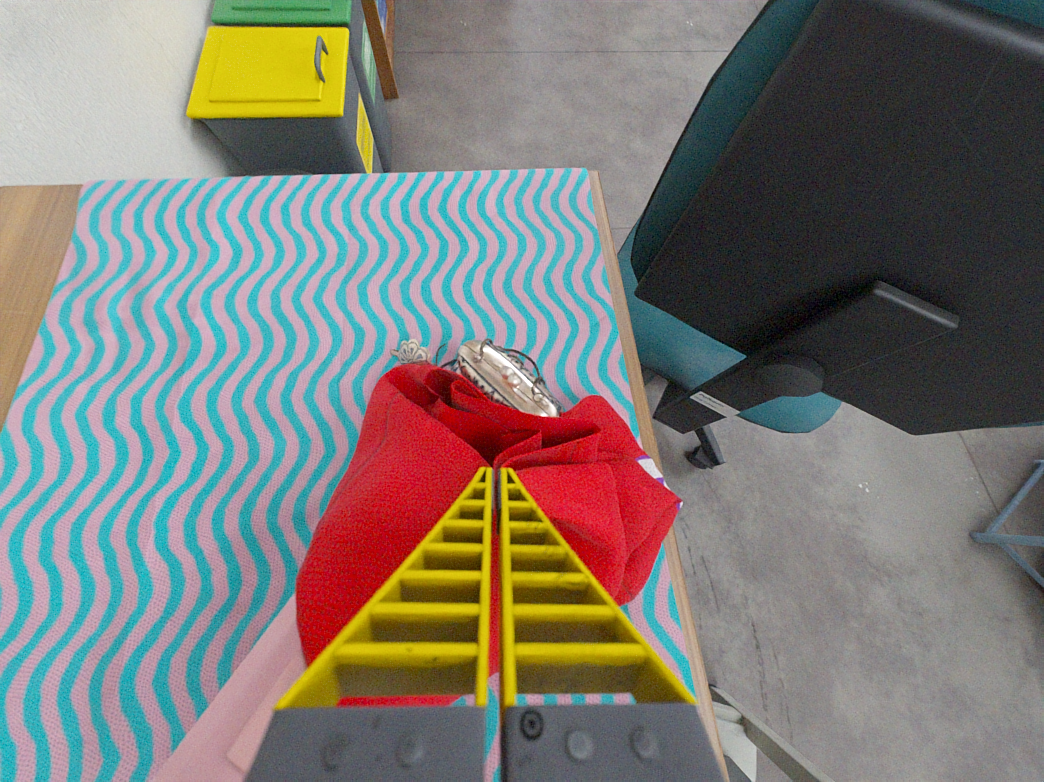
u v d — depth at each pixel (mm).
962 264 241
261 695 126
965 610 900
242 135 774
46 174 501
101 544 205
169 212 275
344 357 247
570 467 173
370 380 243
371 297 262
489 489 123
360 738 63
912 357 322
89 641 191
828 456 1007
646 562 201
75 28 553
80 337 242
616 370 254
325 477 222
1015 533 965
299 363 244
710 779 62
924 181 215
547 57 1483
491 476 131
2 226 268
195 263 263
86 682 185
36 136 493
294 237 276
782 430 600
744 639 856
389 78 1303
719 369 602
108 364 237
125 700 182
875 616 886
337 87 762
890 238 250
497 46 1490
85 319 246
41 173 496
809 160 235
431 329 255
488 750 184
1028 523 975
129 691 184
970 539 954
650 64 1500
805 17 194
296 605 131
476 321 260
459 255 277
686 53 1534
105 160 582
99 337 243
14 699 182
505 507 116
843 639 866
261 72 756
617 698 194
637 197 1271
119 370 236
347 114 800
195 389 234
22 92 482
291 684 126
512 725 66
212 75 755
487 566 96
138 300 252
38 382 231
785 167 245
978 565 935
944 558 936
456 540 111
